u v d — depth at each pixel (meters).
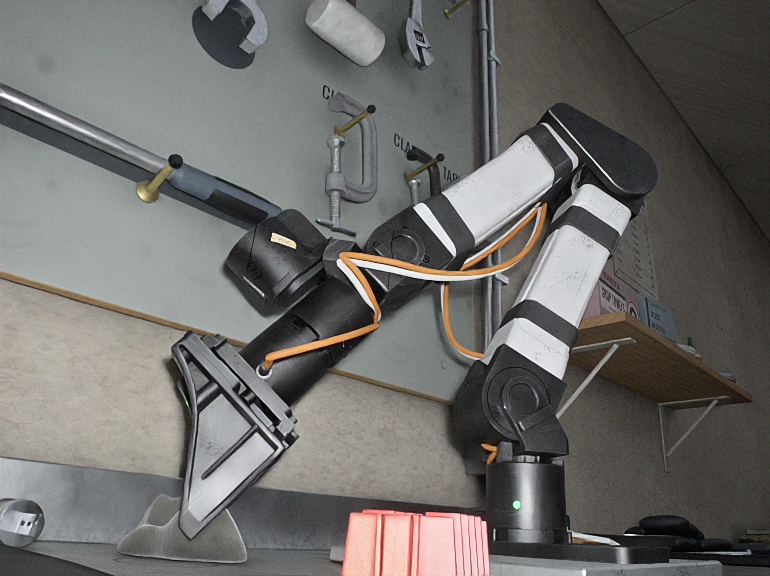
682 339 1.784
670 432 1.540
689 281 1.978
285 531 0.607
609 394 1.313
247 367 0.410
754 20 1.963
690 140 2.477
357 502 0.686
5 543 0.348
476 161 1.113
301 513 0.627
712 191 2.567
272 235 0.462
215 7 0.636
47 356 0.505
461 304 0.914
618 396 1.346
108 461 0.522
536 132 0.561
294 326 0.443
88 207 0.526
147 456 0.549
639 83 2.087
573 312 0.513
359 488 0.728
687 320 1.864
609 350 1.054
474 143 1.123
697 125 2.502
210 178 0.585
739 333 2.353
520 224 0.585
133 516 0.501
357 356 0.729
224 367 0.384
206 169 0.628
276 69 0.737
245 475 0.380
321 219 0.685
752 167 2.757
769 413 2.454
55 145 0.516
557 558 0.398
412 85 0.952
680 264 1.944
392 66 0.923
